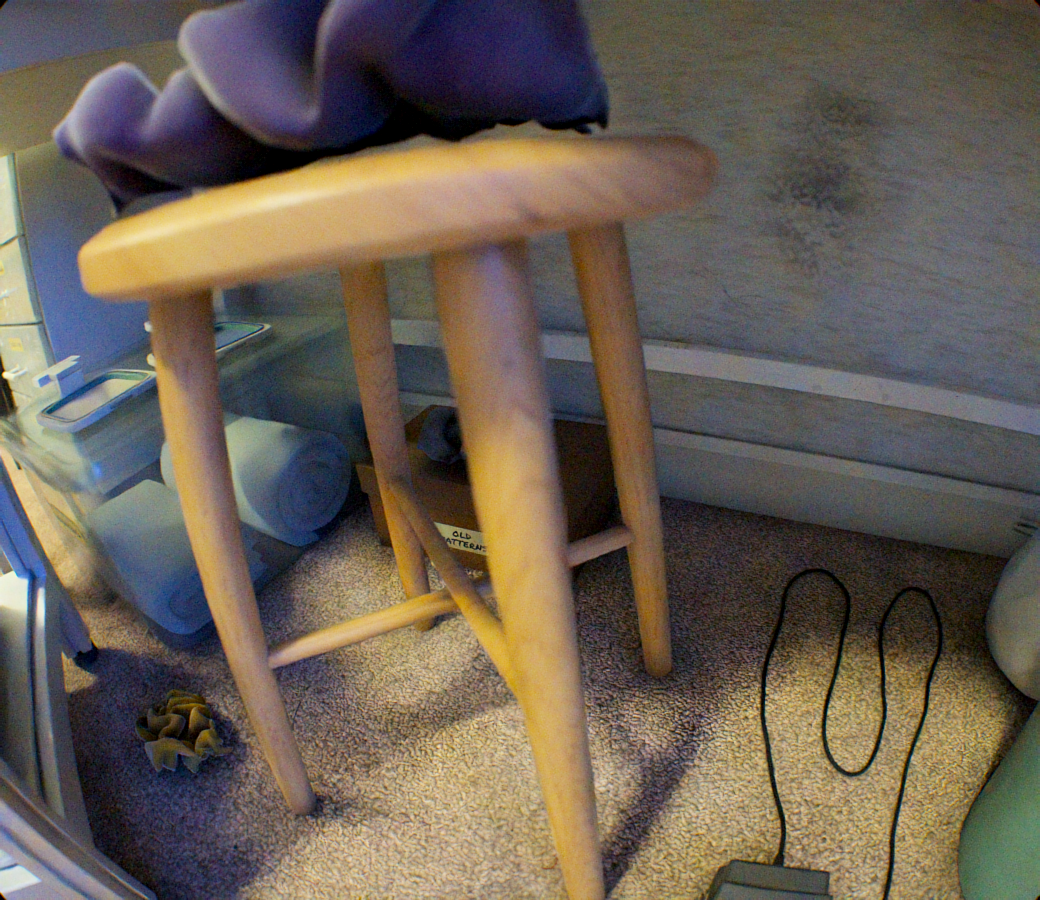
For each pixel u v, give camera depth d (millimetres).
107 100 147
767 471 716
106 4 305
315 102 153
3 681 347
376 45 135
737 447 726
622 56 566
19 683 349
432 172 144
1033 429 467
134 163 166
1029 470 542
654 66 557
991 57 362
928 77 416
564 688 251
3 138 431
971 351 532
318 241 146
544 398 213
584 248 331
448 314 196
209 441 278
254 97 143
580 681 261
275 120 147
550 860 383
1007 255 461
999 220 449
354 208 143
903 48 414
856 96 470
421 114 228
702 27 508
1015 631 400
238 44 139
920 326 554
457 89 156
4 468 466
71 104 448
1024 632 389
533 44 153
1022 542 567
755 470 723
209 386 270
